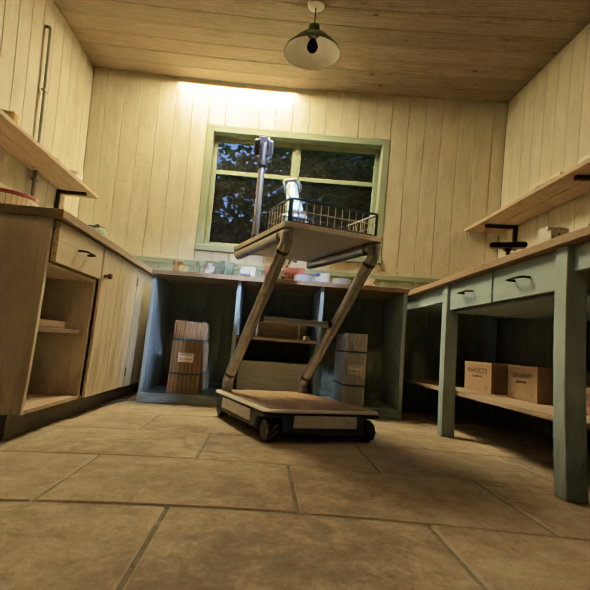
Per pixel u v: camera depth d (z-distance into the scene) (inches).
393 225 138.73
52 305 87.80
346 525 42.94
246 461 62.54
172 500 45.92
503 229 133.69
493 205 140.33
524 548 41.77
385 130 141.77
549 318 94.15
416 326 135.67
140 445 67.69
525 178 128.53
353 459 68.37
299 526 41.80
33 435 71.07
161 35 123.99
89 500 44.87
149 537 37.91
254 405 78.61
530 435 108.30
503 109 143.56
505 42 118.00
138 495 46.82
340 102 142.27
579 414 58.46
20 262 69.24
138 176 137.82
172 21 118.48
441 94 140.69
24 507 42.83
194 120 140.19
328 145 143.45
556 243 61.62
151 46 128.79
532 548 41.97
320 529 41.52
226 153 182.05
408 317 135.90
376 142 141.14
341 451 73.01
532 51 120.87
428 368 134.47
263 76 137.44
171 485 50.42
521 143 132.94
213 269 118.75
